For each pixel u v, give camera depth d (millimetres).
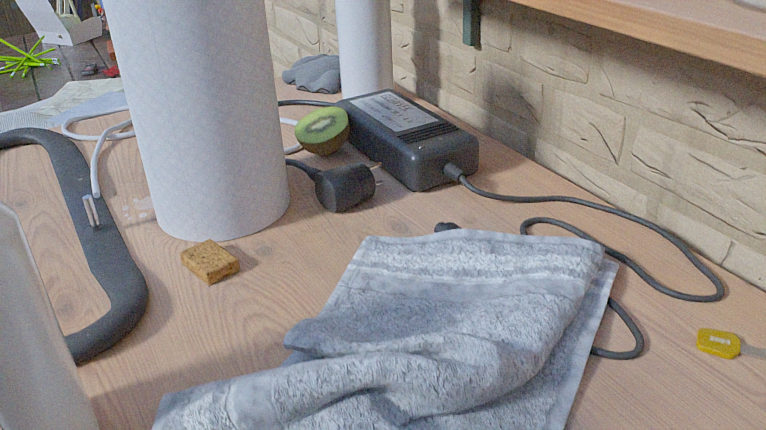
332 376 354
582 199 584
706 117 501
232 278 513
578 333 427
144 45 473
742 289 473
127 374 425
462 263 495
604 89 587
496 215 577
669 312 455
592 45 587
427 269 501
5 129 1501
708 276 483
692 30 324
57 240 572
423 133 629
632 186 594
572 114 634
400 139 619
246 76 507
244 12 488
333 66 868
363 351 392
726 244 518
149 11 458
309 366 364
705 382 397
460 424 373
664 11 337
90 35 2156
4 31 4146
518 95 698
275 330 457
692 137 521
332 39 1086
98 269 522
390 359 357
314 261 528
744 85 468
